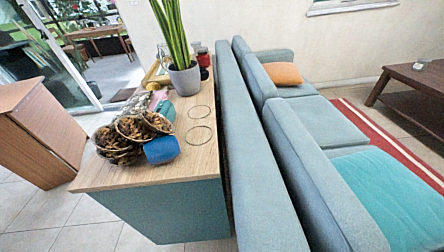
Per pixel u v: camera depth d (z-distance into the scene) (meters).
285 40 1.805
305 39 1.811
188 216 0.676
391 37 1.858
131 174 0.483
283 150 0.502
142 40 1.713
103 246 1.051
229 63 1.086
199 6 1.555
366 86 2.160
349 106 1.864
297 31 1.753
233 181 0.462
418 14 1.721
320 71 2.075
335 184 0.367
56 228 1.165
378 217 0.555
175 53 0.675
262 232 0.340
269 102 0.644
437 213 0.544
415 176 0.649
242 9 1.592
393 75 1.546
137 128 0.455
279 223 0.349
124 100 2.523
